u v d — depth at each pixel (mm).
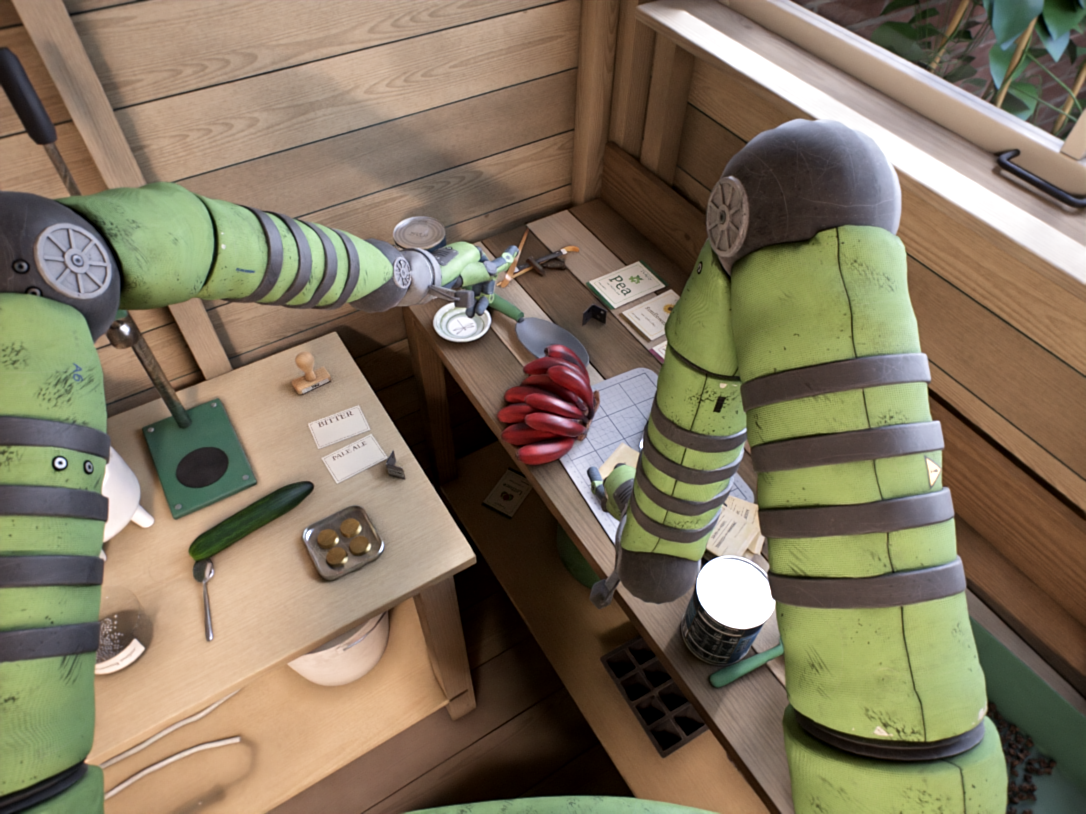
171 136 1042
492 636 1774
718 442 538
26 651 360
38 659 364
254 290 590
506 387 1165
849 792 359
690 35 1033
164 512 1125
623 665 1512
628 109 1341
